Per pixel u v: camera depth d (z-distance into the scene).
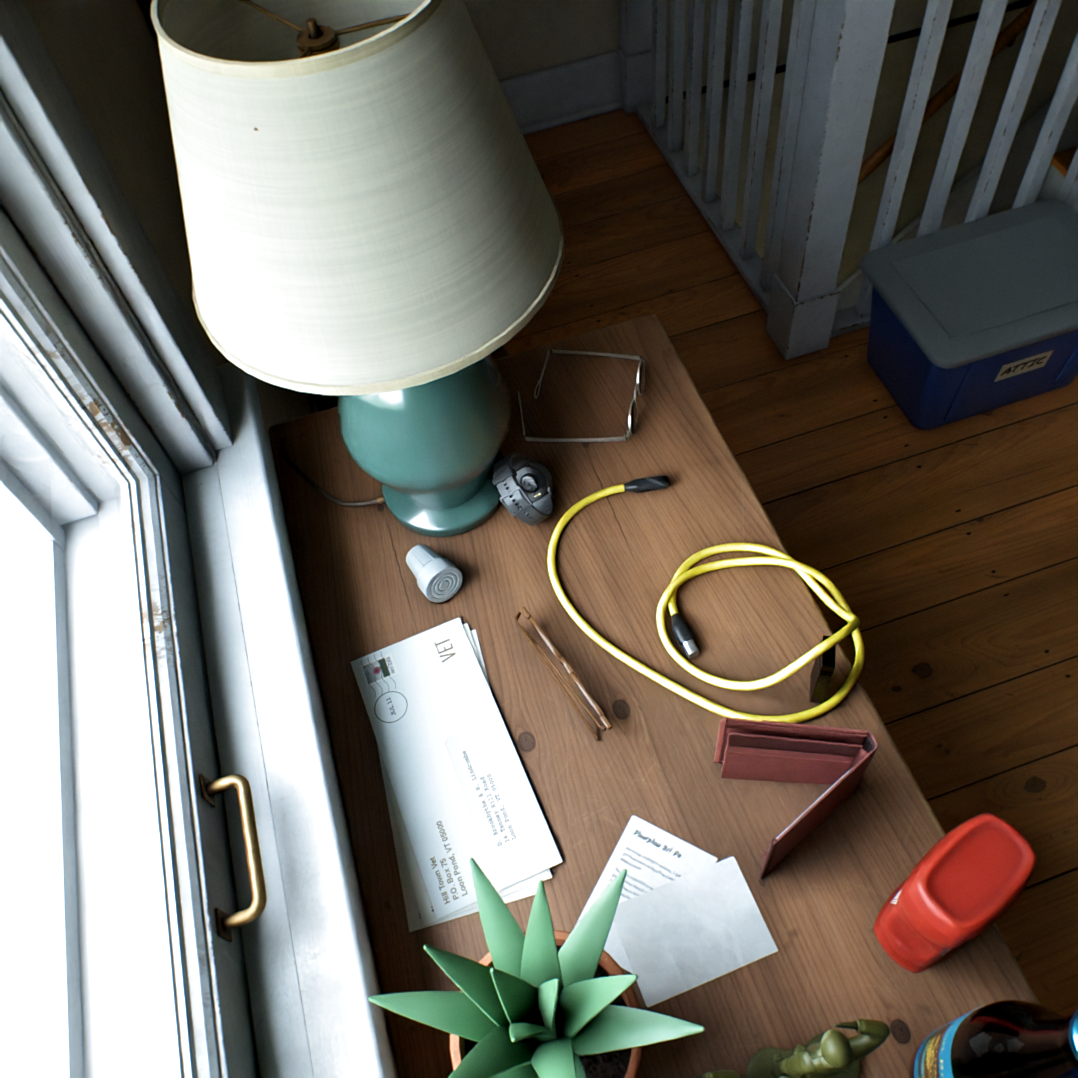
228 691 0.749
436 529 0.921
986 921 0.558
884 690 1.665
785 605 0.865
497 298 0.646
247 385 0.930
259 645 0.769
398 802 0.788
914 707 1.644
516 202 0.639
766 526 0.913
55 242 0.661
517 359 1.058
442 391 0.781
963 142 1.811
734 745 0.730
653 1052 0.679
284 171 0.552
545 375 1.042
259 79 0.519
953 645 1.701
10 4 0.608
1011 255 1.856
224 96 0.532
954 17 2.802
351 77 0.525
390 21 0.591
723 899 0.731
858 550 1.823
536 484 0.932
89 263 0.682
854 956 0.703
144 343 0.763
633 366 1.039
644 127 2.603
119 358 0.752
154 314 0.751
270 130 0.537
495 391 0.832
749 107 2.823
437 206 0.587
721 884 0.737
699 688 0.827
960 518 1.844
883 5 1.493
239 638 0.774
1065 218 1.905
